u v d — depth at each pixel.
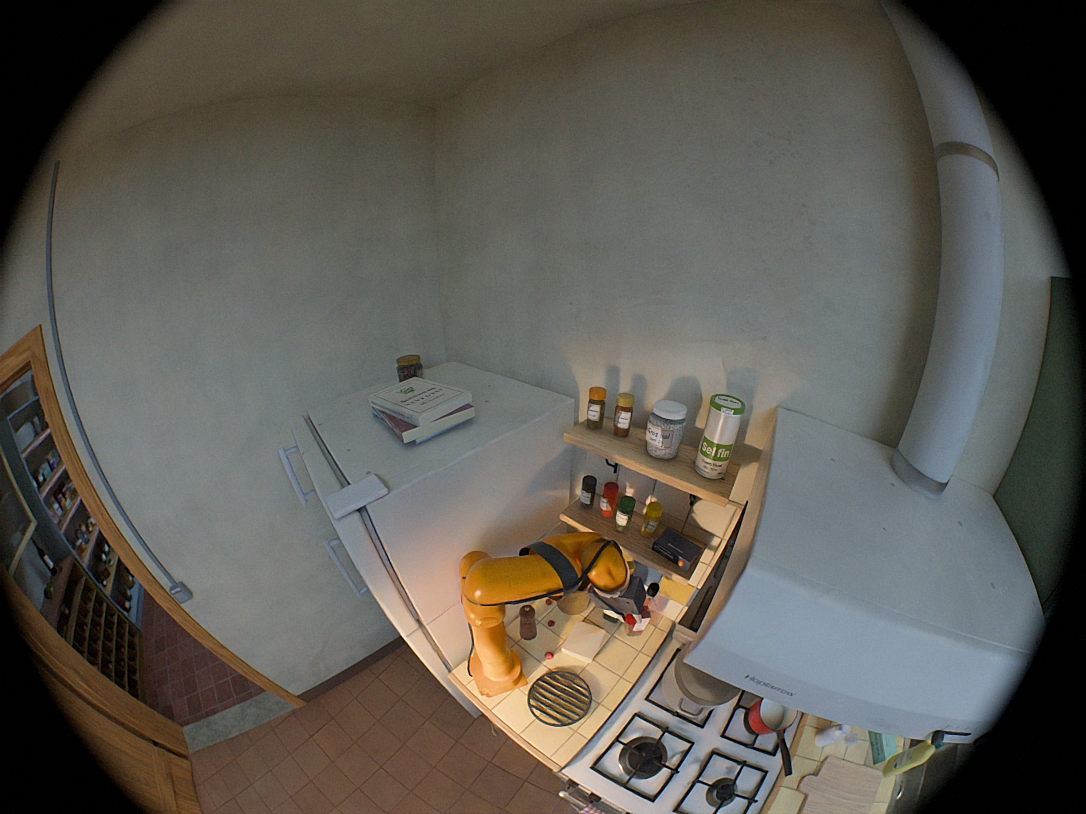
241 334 0.636
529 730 0.559
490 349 1.023
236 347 0.635
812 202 0.311
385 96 0.616
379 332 0.988
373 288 0.918
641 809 0.321
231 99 0.281
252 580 0.775
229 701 0.745
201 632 0.565
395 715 1.065
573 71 0.456
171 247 0.376
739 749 0.407
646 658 0.738
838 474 0.290
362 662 1.265
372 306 0.938
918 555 0.139
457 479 0.582
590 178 0.580
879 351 0.314
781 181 0.333
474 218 0.862
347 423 0.700
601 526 0.771
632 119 0.451
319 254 0.742
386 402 0.652
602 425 0.722
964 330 0.120
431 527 0.564
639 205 0.539
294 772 0.551
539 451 0.757
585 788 0.453
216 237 0.478
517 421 0.699
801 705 0.142
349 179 0.705
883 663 0.092
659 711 0.596
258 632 0.789
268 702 0.877
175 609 0.487
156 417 0.463
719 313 0.520
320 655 1.048
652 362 0.660
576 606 0.877
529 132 0.616
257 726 0.700
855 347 0.348
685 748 0.467
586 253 0.669
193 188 0.354
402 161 0.800
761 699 0.478
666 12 0.241
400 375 0.809
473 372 1.013
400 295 1.001
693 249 0.506
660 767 0.430
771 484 0.294
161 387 0.465
